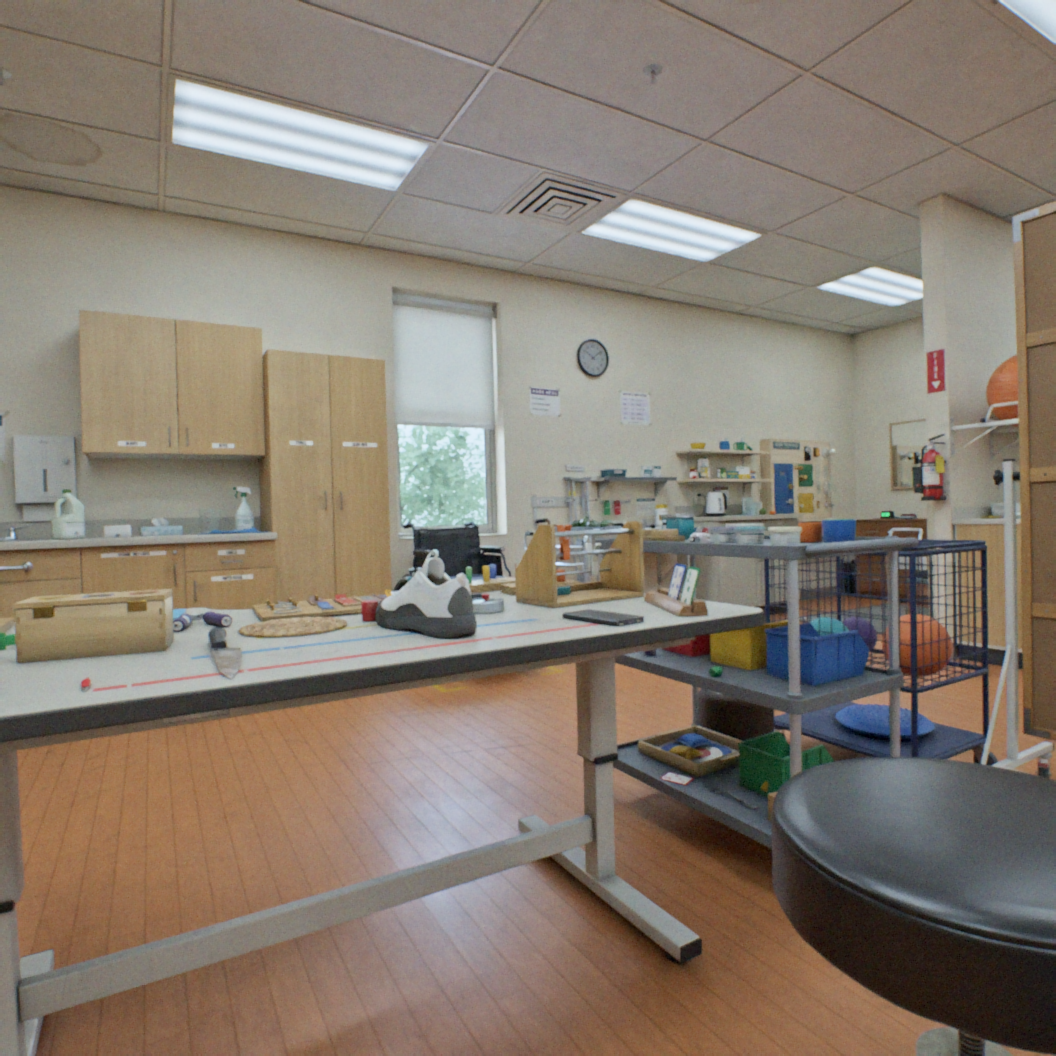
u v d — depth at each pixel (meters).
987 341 4.223
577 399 5.420
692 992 1.291
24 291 3.589
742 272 5.235
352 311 4.500
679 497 5.971
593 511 5.497
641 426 5.754
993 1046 0.614
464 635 1.157
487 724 3.028
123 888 1.713
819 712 2.660
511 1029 1.210
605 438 5.560
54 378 3.660
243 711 0.978
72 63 2.621
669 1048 1.155
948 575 4.012
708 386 6.154
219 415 3.786
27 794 2.333
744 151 3.457
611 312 5.596
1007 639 2.094
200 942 1.177
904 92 2.969
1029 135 3.329
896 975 0.481
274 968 1.393
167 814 2.155
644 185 3.792
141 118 3.009
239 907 1.621
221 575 3.544
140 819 2.121
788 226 4.401
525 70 2.777
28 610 1.008
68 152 3.257
